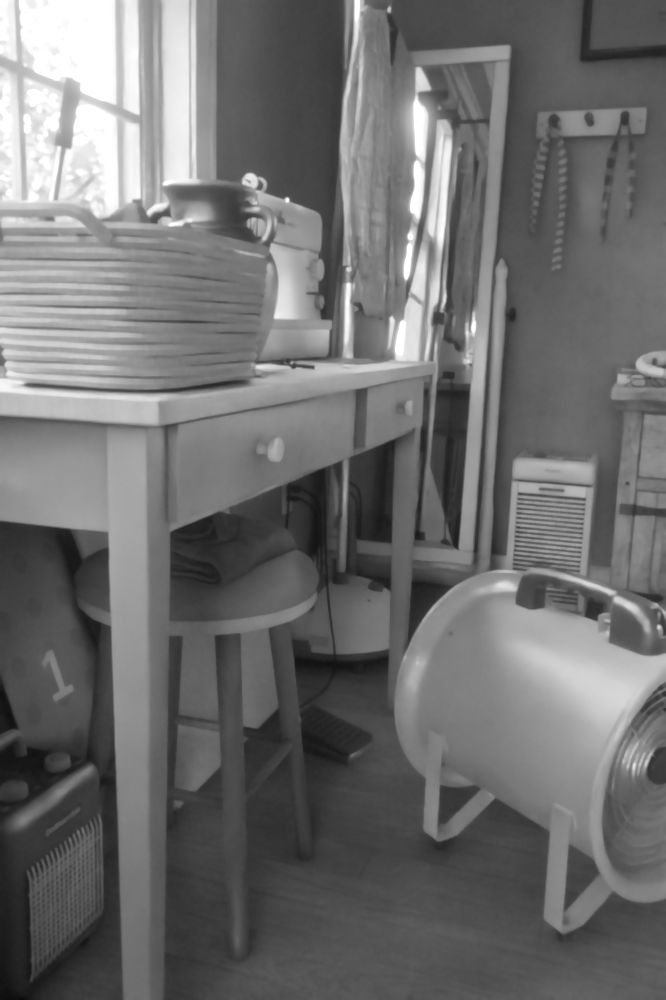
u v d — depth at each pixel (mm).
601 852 1165
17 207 818
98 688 1240
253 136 2186
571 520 2550
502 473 2888
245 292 1013
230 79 2047
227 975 1181
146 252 840
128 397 837
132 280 844
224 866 1414
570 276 2725
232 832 1193
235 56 2061
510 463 2874
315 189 2605
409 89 2191
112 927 1267
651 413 2321
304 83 2459
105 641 1230
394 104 2105
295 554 1327
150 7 1858
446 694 1411
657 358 2403
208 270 916
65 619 1486
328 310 2349
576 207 2688
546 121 2658
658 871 1295
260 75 2193
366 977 1185
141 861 945
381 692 2101
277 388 1087
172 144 1908
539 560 2597
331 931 1271
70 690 1454
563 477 2536
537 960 1227
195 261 884
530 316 2781
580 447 2799
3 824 1059
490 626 1423
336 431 1408
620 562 2404
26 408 872
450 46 2725
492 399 2593
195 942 1241
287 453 1170
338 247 2296
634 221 2645
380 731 1899
